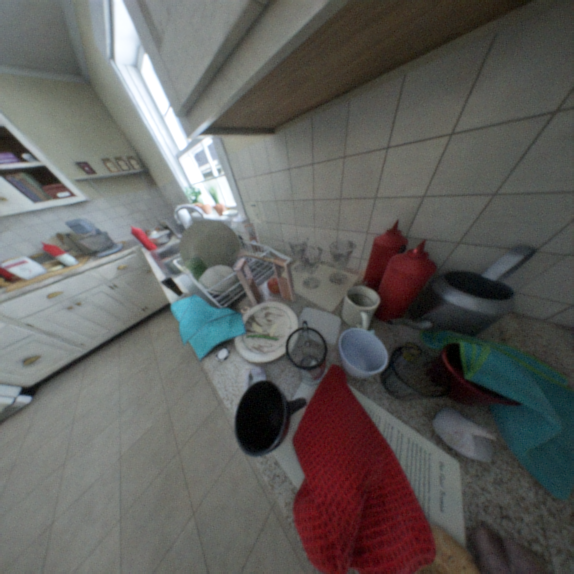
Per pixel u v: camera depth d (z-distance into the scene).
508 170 0.247
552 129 0.208
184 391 1.132
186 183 1.288
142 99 0.965
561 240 0.253
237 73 0.183
